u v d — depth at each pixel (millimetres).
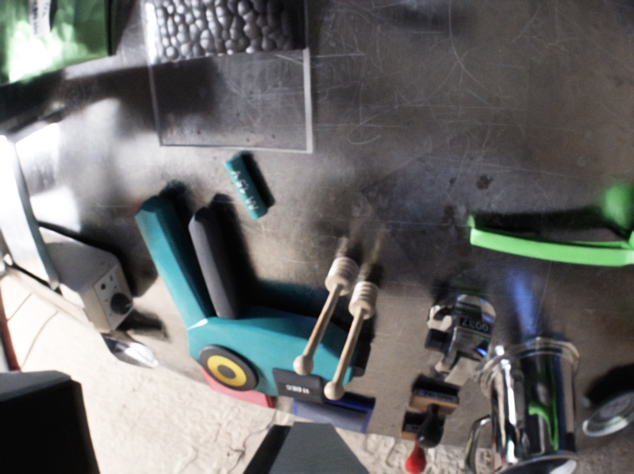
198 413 467
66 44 235
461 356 238
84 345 543
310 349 223
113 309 373
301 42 217
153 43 238
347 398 396
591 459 348
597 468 330
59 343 535
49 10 214
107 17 239
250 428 455
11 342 288
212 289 321
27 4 204
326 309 254
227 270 317
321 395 332
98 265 363
